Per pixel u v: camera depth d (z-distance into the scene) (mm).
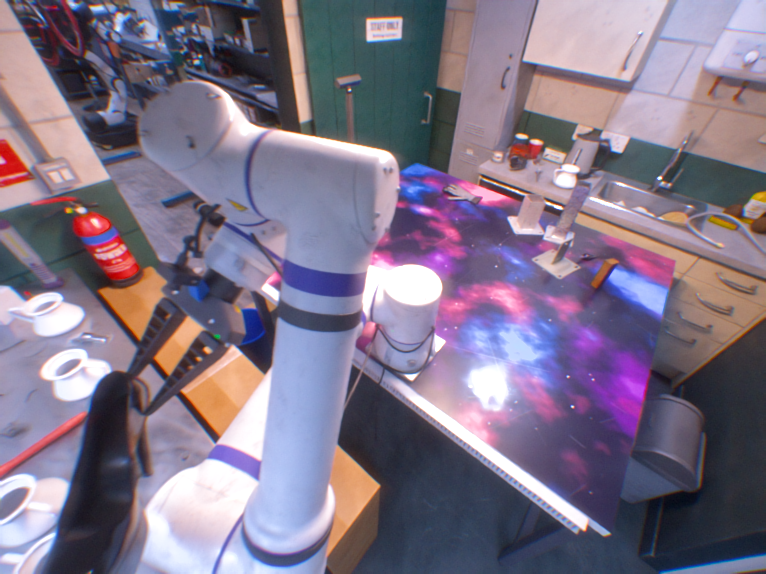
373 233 344
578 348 1133
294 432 397
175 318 481
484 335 1151
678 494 1421
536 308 1258
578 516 783
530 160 2123
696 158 1769
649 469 1347
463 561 1377
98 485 416
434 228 1605
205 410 1029
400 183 1914
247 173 337
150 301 1331
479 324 1186
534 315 1232
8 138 1010
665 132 1793
